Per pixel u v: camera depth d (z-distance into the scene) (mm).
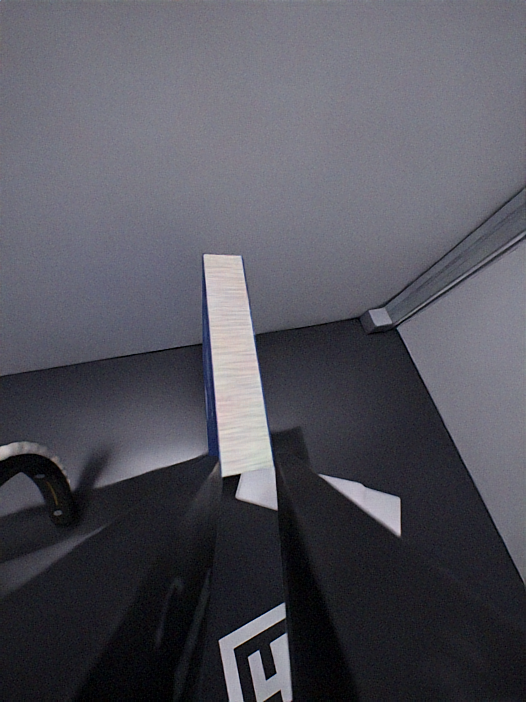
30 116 90
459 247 263
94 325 214
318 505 55
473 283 284
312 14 87
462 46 108
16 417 234
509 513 289
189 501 59
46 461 172
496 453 291
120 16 77
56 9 72
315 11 87
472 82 122
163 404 269
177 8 78
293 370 323
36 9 71
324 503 56
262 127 114
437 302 326
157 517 52
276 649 215
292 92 106
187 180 126
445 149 153
